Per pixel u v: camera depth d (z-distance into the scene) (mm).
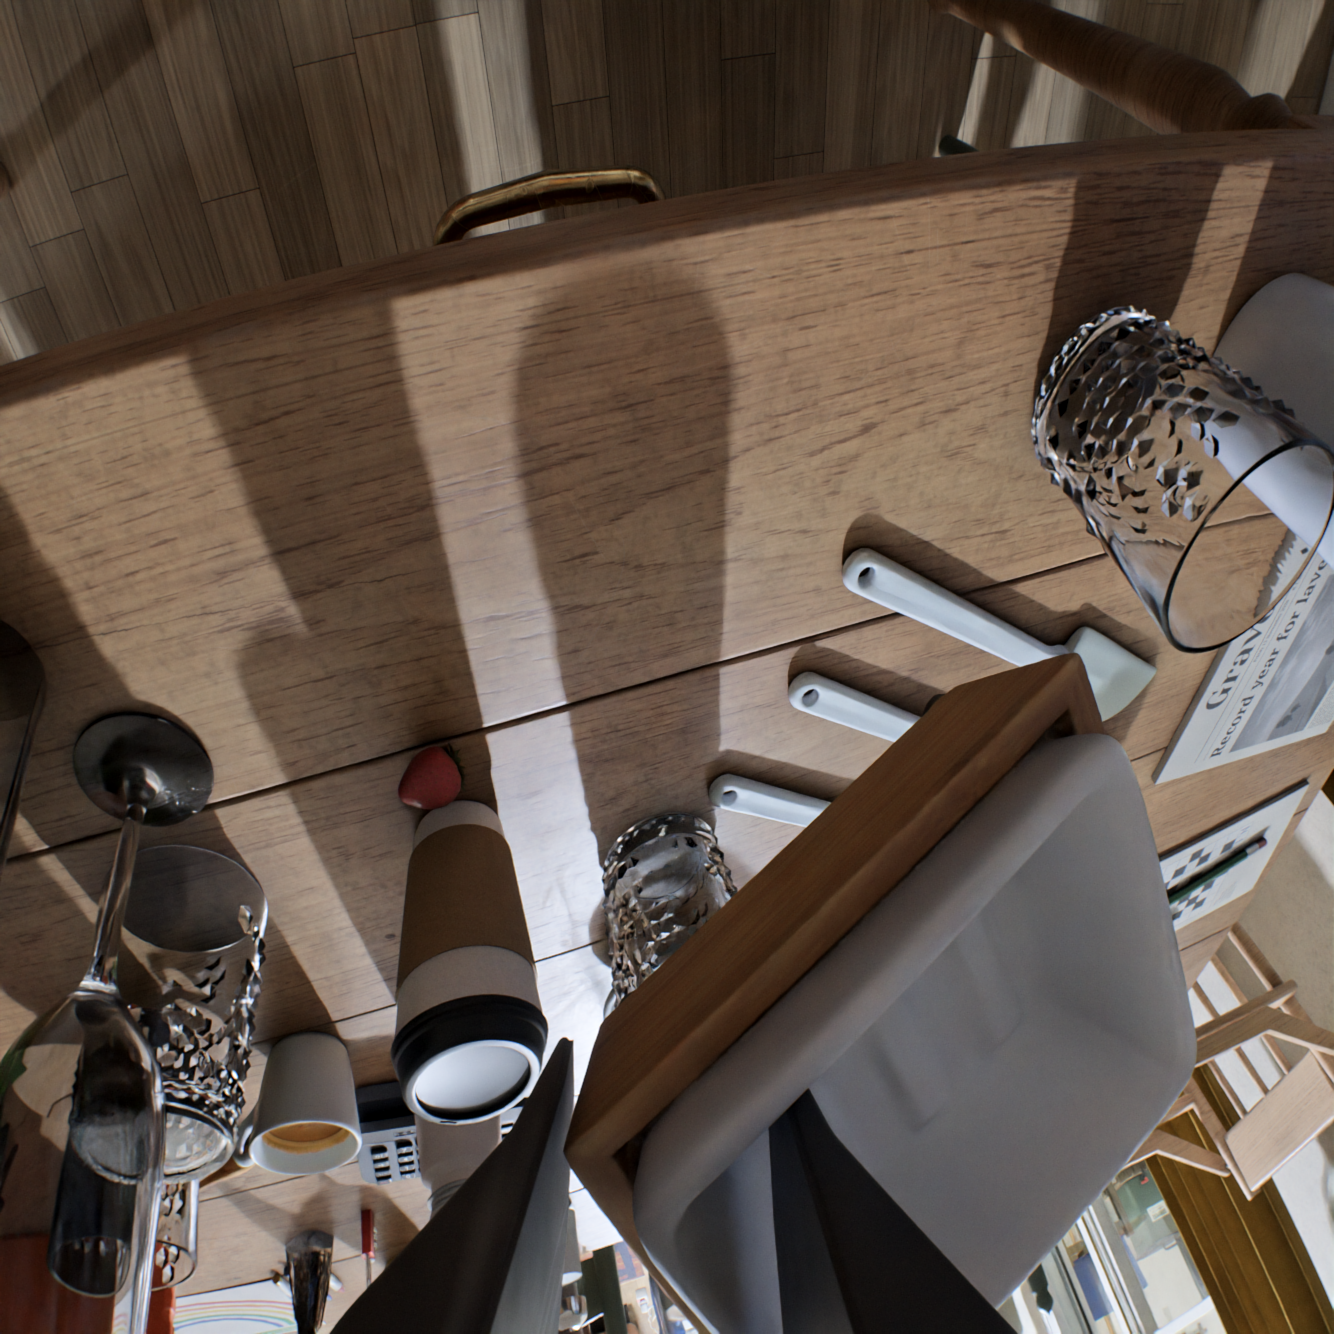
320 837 372
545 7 836
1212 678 500
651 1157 132
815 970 143
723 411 303
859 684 414
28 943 359
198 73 775
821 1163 120
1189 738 535
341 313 246
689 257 266
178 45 754
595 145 932
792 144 991
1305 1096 1168
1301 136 315
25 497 246
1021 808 139
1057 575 408
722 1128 127
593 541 320
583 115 910
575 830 418
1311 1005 1470
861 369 308
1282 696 544
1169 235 309
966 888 134
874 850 144
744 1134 126
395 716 343
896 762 169
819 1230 109
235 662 306
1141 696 497
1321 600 488
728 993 139
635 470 307
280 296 250
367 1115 512
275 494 273
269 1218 593
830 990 135
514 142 907
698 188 992
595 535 318
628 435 297
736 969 144
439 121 872
